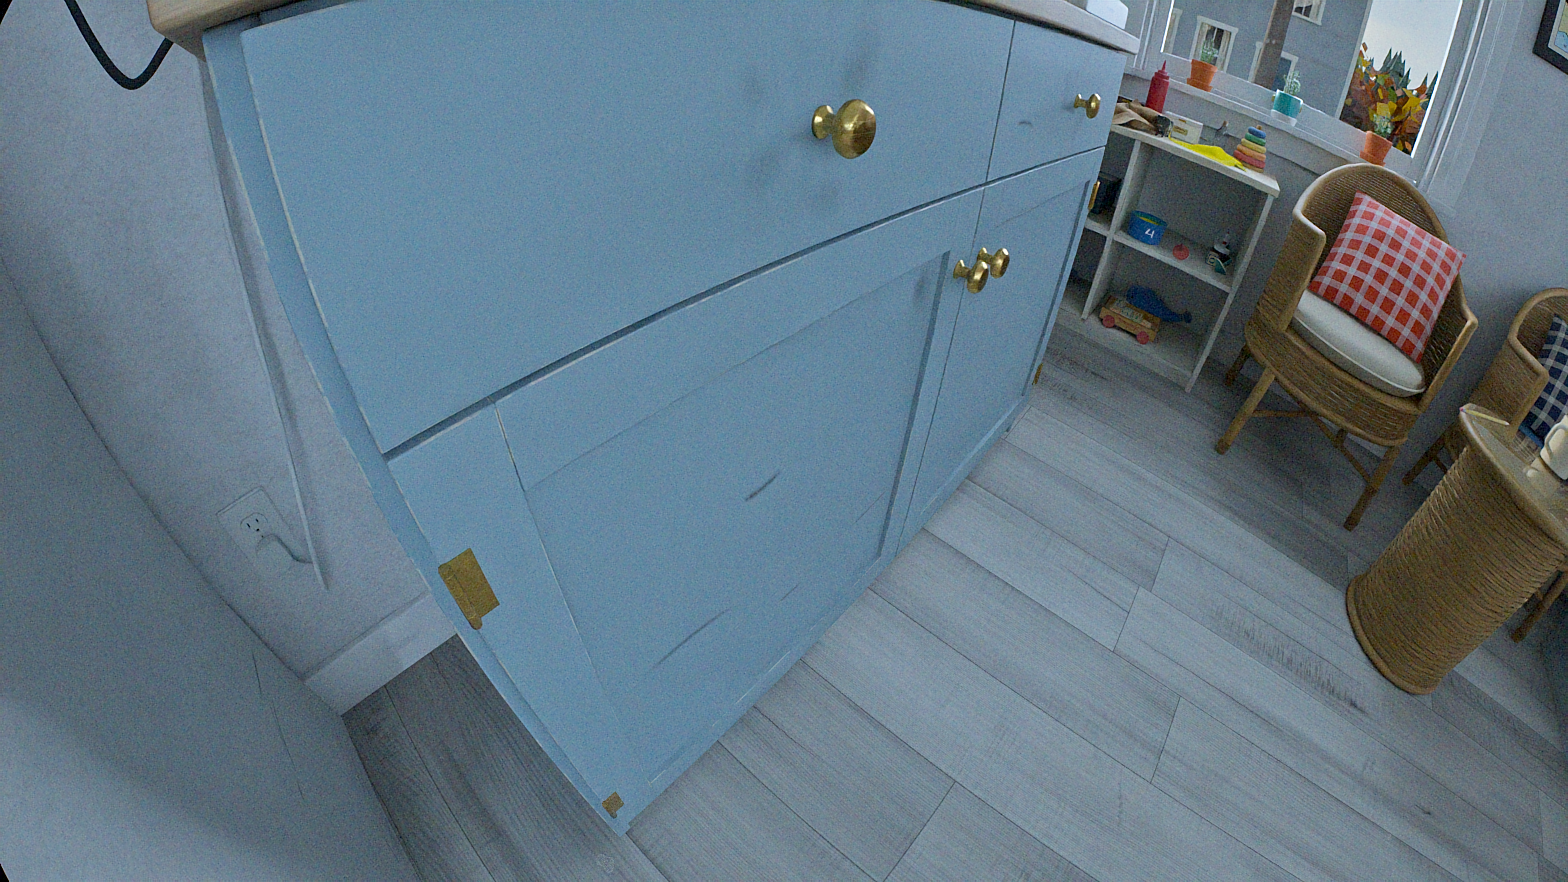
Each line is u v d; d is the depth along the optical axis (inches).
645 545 15.14
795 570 24.31
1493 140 28.44
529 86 7.03
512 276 8.41
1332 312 40.45
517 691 14.07
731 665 23.87
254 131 4.82
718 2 8.57
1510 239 30.83
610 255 9.74
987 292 27.43
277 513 20.55
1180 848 23.88
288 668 22.86
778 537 21.43
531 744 28.02
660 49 8.30
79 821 4.76
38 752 4.54
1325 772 25.58
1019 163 22.53
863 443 23.60
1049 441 50.10
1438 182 35.19
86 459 10.97
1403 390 34.37
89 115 8.61
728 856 24.71
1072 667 33.21
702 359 13.06
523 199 7.91
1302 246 39.39
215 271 14.89
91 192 9.74
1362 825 22.24
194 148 12.35
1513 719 24.13
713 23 8.75
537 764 27.22
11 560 5.83
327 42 4.63
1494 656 29.29
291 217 5.31
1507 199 29.57
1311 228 37.46
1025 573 38.89
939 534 41.39
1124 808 26.10
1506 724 24.05
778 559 22.38
